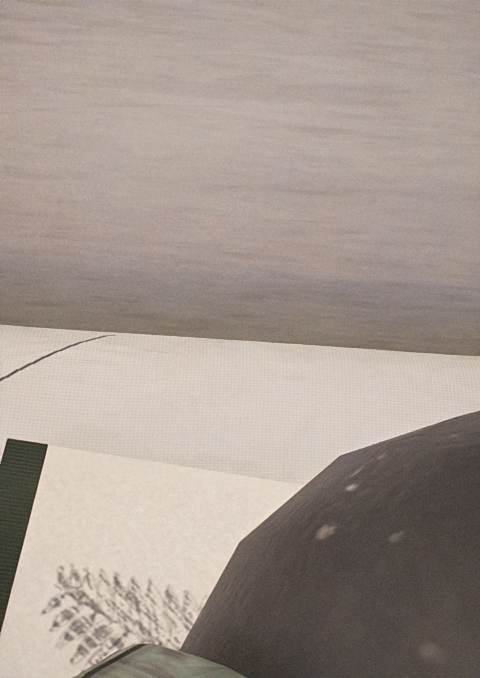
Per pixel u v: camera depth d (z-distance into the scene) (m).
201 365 0.587
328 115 0.611
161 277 0.674
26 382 0.573
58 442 0.559
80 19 0.578
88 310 0.688
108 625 0.502
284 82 0.599
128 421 0.568
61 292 0.680
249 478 0.545
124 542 0.523
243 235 0.657
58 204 0.643
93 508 0.530
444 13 0.578
